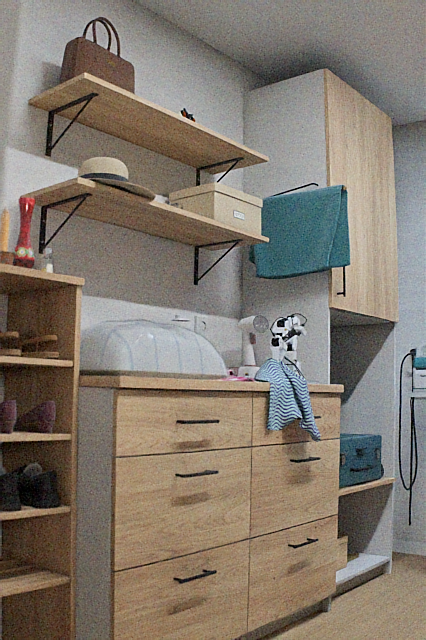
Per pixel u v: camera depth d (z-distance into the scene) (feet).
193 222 7.841
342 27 9.028
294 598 7.628
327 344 8.895
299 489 7.808
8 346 6.720
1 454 6.635
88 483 5.842
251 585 6.996
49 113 7.317
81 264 7.611
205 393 6.594
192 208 8.360
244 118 10.199
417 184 12.116
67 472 5.932
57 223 7.373
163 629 5.932
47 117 7.322
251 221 8.666
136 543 5.756
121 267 8.089
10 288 6.343
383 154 10.576
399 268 12.219
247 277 9.872
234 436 6.908
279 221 9.201
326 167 9.183
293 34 9.297
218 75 9.809
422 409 11.653
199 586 6.353
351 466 9.348
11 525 6.435
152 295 8.471
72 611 5.760
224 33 9.339
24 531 6.286
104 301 7.850
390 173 10.732
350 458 9.334
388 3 8.334
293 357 8.397
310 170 9.326
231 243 8.908
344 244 8.681
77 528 5.888
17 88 7.014
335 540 8.420
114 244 8.021
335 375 11.182
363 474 9.626
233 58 10.101
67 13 7.596
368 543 10.437
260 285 9.705
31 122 7.148
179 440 6.267
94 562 5.704
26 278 5.755
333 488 8.428
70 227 7.514
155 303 8.505
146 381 5.924
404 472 11.740
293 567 7.638
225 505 6.732
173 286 8.780
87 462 5.874
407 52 9.619
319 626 7.780
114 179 6.831
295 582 7.658
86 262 7.670
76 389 6.000
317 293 9.072
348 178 9.535
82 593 5.773
